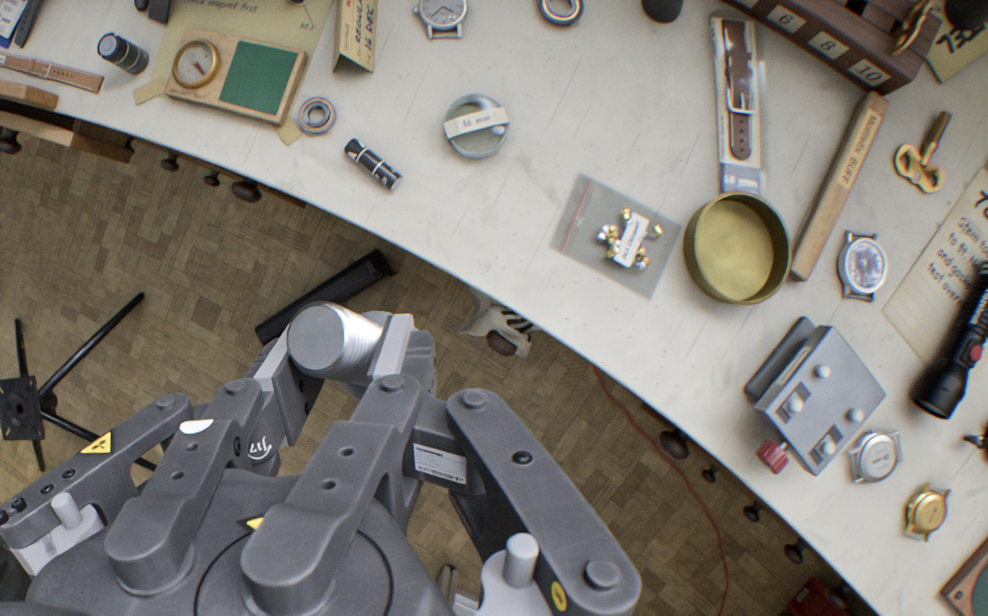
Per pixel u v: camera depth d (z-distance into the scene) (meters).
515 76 0.284
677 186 0.249
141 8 0.398
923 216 0.142
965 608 0.162
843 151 0.160
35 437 1.508
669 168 0.248
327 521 0.079
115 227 1.511
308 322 0.133
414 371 0.123
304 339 0.134
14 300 1.808
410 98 0.330
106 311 1.623
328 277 1.248
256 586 0.076
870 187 0.161
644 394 0.309
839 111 0.158
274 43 0.353
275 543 0.079
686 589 0.968
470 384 1.148
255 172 0.414
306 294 1.211
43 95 0.464
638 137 0.253
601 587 0.059
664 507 0.963
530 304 0.338
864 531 0.220
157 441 0.135
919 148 0.130
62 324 1.729
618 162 0.268
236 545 0.094
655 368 0.299
